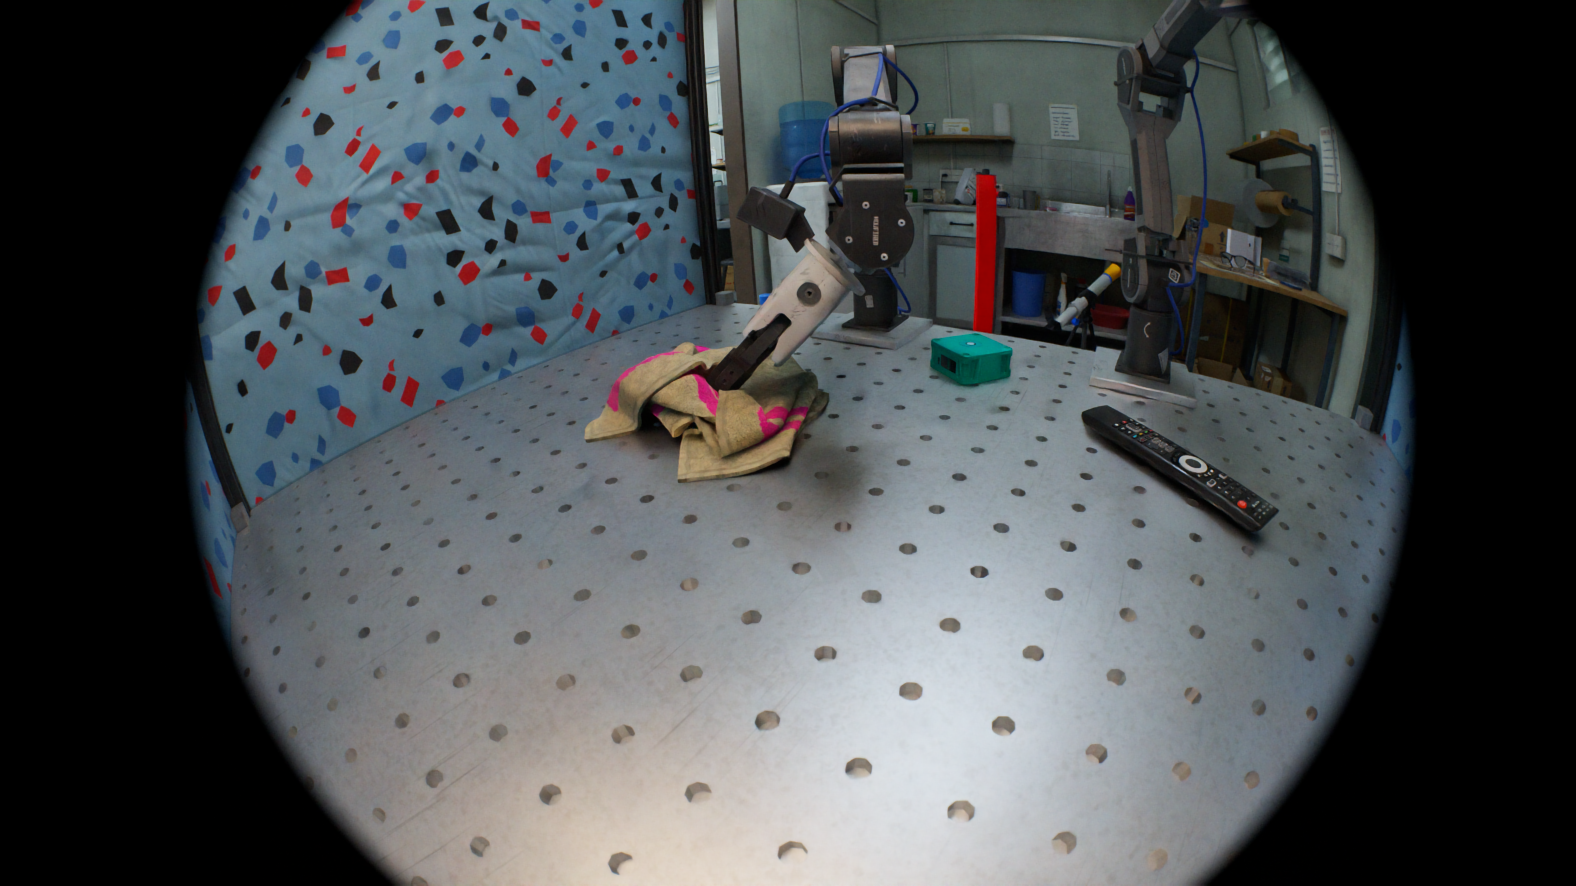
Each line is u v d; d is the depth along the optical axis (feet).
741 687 0.785
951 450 1.478
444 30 1.448
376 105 1.347
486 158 1.970
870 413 1.743
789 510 1.258
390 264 1.718
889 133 1.216
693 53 2.714
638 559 1.144
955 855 0.476
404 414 1.946
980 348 1.962
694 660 0.841
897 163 1.191
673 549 1.136
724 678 0.804
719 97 12.404
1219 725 0.528
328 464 1.594
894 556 1.076
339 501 1.320
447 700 0.695
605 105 2.434
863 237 1.183
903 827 0.531
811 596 0.983
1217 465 1.246
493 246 2.164
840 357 2.300
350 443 1.707
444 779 0.537
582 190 2.507
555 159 2.303
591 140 2.445
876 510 1.235
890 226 1.163
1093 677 0.711
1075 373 1.998
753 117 6.870
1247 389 1.761
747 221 1.369
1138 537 1.024
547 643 0.862
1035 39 7.689
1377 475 0.956
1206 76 5.910
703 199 3.182
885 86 1.452
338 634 0.774
